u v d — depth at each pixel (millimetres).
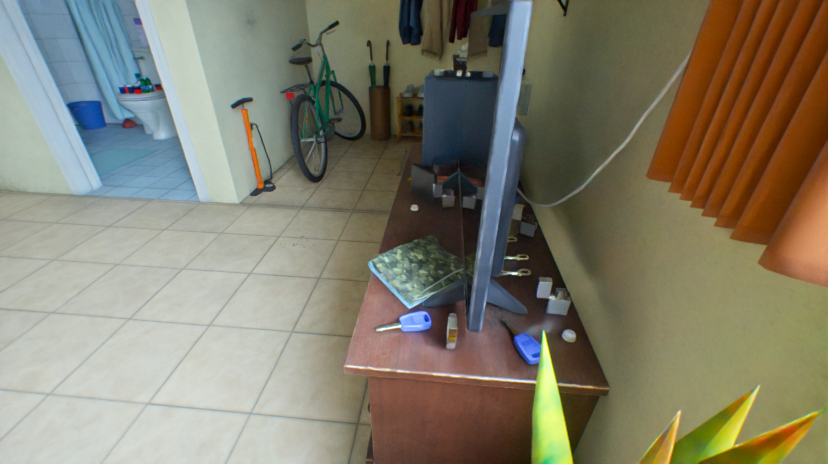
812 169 221
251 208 2229
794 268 239
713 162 309
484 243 463
